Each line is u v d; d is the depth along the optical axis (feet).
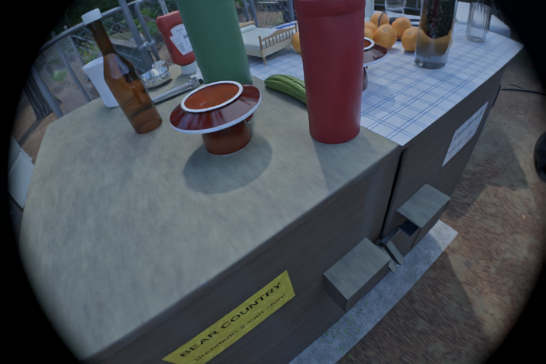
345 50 0.835
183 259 0.819
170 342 1.036
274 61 2.085
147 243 0.890
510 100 6.842
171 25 1.917
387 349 3.115
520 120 6.079
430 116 1.181
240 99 1.063
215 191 1.036
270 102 1.544
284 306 1.629
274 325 1.730
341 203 1.306
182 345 1.113
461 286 3.495
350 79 0.920
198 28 1.351
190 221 0.937
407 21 1.944
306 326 2.320
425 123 1.146
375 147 1.079
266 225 0.869
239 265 0.805
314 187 0.964
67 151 1.571
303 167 1.058
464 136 2.224
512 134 5.726
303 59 0.941
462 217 4.358
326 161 1.063
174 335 1.024
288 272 1.366
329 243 1.501
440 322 3.212
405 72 1.577
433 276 3.712
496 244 3.842
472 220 4.271
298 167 1.063
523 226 3.936
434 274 3.731
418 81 1.462
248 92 1.118
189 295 0.732
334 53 0.840
